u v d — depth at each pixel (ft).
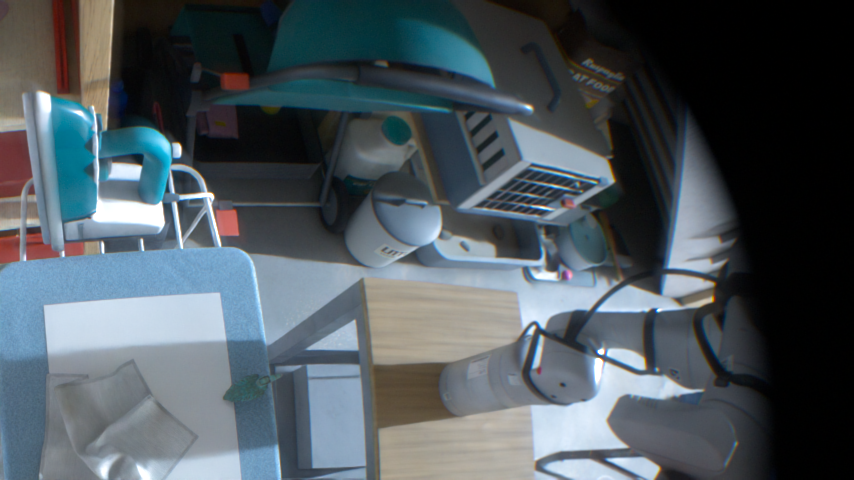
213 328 2.362
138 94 5.103
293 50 2.302
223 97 3.502
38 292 2.373
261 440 2.340
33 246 4.526
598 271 5.330
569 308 5.301
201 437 2.339
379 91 2.670
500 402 2.391
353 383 4.423
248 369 2.355
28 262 2.385
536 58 2.609
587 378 1.777
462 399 2.669
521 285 5.312
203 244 5.324
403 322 2.881
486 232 5.194
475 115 2.869
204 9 3.967
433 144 3.447
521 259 5.182
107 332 2.362
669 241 3.609
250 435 2.341
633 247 5.355
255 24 3.946
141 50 5.133
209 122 4.928
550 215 3.284
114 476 2.313
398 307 2.885
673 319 1.347
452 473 2.837
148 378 2.352
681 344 1.303
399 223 4.428
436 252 4.922
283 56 2.389
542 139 2.569
